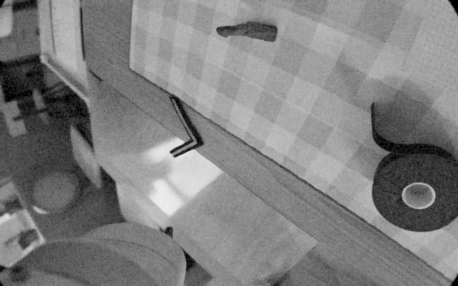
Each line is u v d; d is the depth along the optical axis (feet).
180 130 1.294
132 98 1.468
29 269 0.198
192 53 1.032
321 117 0.796
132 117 1.549
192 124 1.215
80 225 5.391
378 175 0.670
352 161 0.786
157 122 1.394
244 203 1.199
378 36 0.604
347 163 0.800
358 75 0.677
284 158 0.950
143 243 0.373
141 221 4.764
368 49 0.632
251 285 1.459
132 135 1.640
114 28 1.317
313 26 0.699
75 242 0.266
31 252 0.245
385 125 0.681
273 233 1.154
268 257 1.248
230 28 0.627
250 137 1.014
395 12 0.555
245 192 1.164
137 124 1.543
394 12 0.557
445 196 0.567
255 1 0.774
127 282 0.240
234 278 1.555
